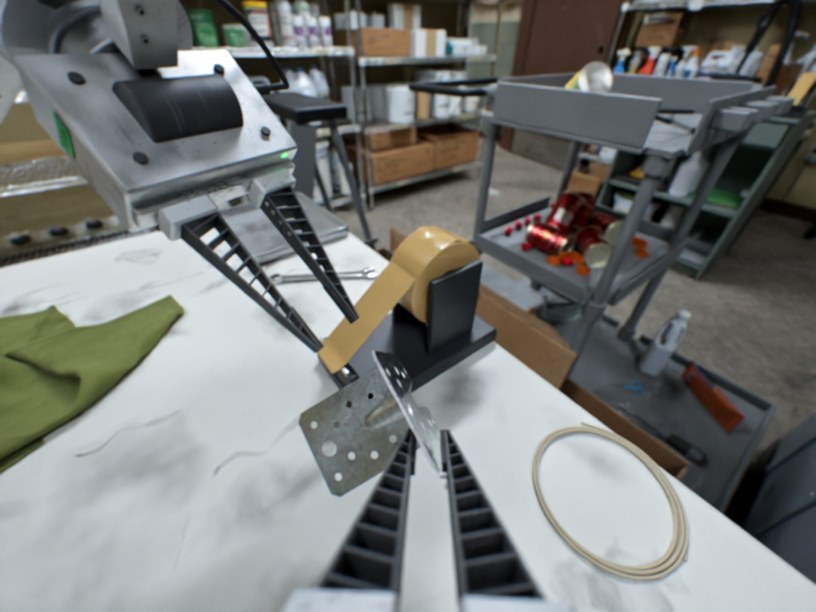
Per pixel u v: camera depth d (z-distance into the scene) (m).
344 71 2.415
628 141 0.589
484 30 3.907
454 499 0.120
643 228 1.063
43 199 1.813
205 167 0.183
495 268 1.932
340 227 0.682
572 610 0.077
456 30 2.784
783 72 1.982
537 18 3.165
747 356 1.400
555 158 3.415
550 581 0.241
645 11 2.657
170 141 0.177
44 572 0.244
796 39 2.198
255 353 0.415
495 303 0.774
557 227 0.953
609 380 1.062
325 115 0.878
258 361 0.405
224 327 0.452
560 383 0.690
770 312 1.629
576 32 2.881
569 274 0.878
